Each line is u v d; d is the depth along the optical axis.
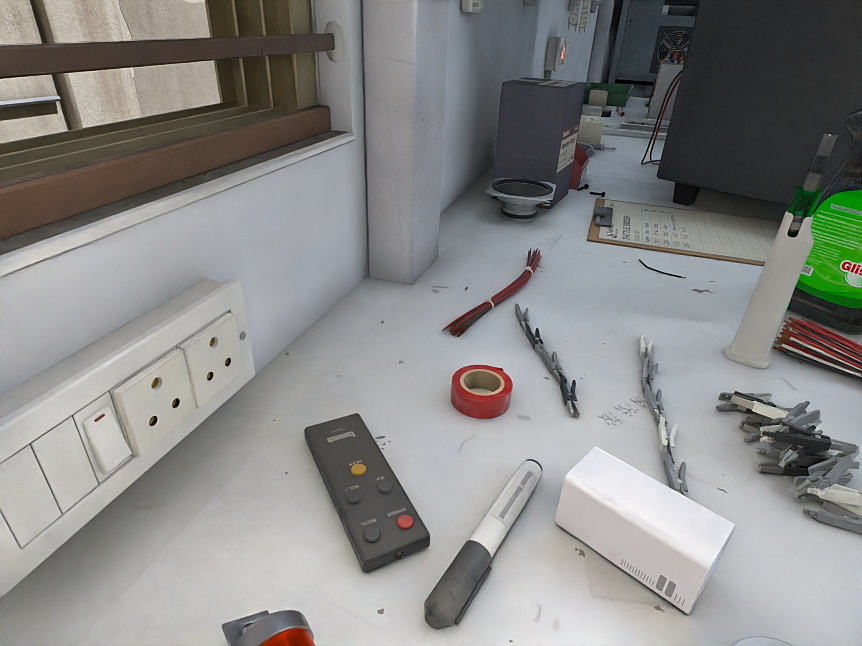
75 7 2.160
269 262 0.472
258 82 0.559
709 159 0.897
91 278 0.311
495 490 0.378
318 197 0.527
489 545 0.321
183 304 0.365
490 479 0.387
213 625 0.289
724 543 0.291
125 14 2.430
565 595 0.311
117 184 0.342
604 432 0.435
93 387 0.293
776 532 0.355
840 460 0.381
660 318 0.606
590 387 0.488
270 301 0.486
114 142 0.418
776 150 0.830
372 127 0.580
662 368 0.519
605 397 0.476
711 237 0.829
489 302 0.603
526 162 0.917
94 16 2.240
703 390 0.490
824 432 0.445
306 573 0.318
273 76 0.532
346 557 0.328
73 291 0.302
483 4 0.887
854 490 0.370
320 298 0.572
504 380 0.460
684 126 0.905
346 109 0.554
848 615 0.307
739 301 0.650
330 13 0.515
